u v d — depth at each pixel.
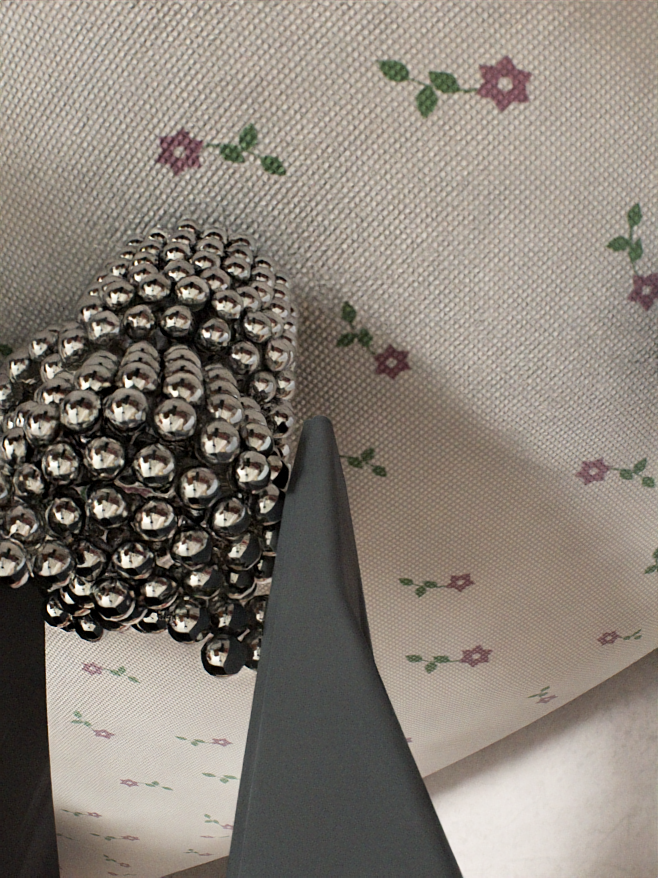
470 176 0.113
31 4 0.090
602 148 0.108
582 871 0.235
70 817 0.283
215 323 0.090
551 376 0.136
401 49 0.099
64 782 0.259
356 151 0.110
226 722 0.216
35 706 0.096
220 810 0.271
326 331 0.130
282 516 0.074
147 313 0.089
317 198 0.115
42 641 0.100
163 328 0.089
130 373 0.073
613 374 0.135
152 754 0.239
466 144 0.109
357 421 0.143
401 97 0.104
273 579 0.067
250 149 0.109
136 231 0.117
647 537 0.169
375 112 0.106
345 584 0.066
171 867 0.343
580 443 0.147
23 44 0.094
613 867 0.225
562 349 0.133
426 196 0.115
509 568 0.175
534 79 0.101
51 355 0.088
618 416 0.142
